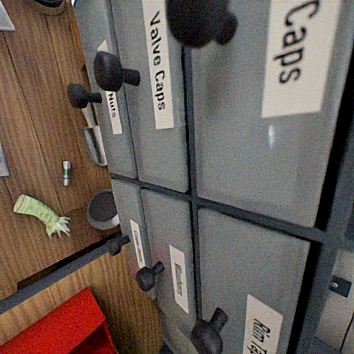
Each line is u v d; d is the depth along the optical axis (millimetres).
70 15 323
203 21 53
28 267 338
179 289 169
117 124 167
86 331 304
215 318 124
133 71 119
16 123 293
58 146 343
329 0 51
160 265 179
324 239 72
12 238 313
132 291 506
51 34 308
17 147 298
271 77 66
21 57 284
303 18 55
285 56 61
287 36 59
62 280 354
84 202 398
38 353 280
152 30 102
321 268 76
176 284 171
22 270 332
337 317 216
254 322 108
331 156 171
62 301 361
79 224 398
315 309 83
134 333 542
